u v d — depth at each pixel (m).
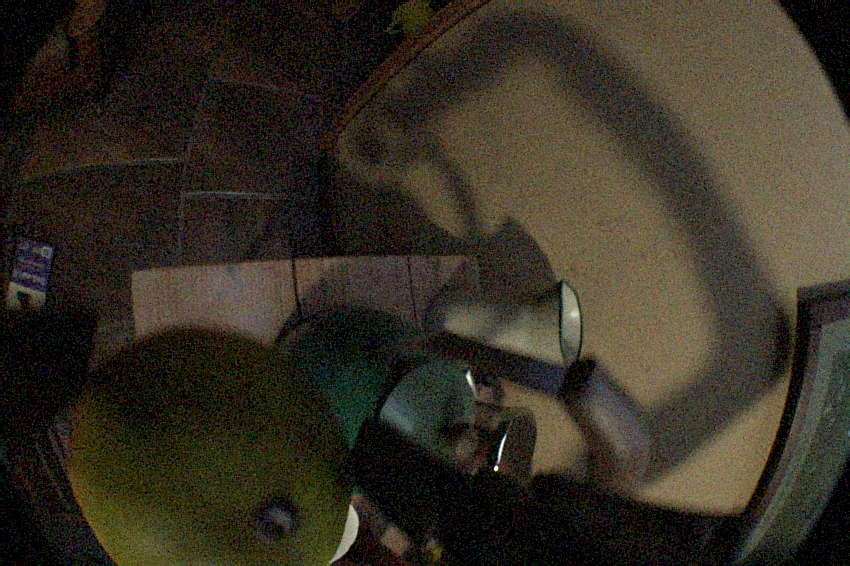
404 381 0.151
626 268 0.313
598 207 0.333
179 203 0.633
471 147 0.486
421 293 0.373
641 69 0.224
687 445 0.229
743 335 0.180
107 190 0.418
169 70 0.502
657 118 0.235
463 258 0.450
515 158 0.422
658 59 0.196
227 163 0.753
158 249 0.580
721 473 0.168
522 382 0.083
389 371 0.158
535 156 0.394
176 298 0.168
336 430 0.056
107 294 0.435
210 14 0.546
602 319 0.346
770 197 0.127
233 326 0.204
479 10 0.395
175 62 0.510
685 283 0.249
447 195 0.547
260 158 0.847
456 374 0.181
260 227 0.850
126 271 0.492
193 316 0.178
